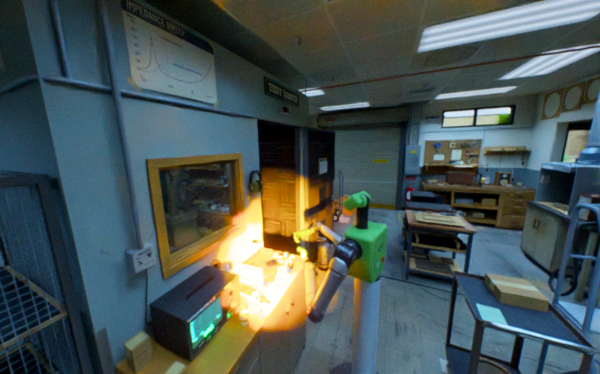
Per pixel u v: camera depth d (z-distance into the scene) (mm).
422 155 5384
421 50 2119
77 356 851
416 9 1473
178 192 3905
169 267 1129
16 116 837
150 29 986
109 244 888
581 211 2490
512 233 4182
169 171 3144
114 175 891
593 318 1262
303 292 1748
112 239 897
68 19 741
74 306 821
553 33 1865
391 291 2642
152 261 997
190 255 1262
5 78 820
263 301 1268
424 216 2784
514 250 3538
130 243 962
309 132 2764
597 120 2614
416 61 2417
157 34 1017
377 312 1298
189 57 1180
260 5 1384
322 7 1422
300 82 3105
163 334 988
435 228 2603
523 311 1281
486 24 1677
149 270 1047
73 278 861
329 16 1524
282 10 1443
